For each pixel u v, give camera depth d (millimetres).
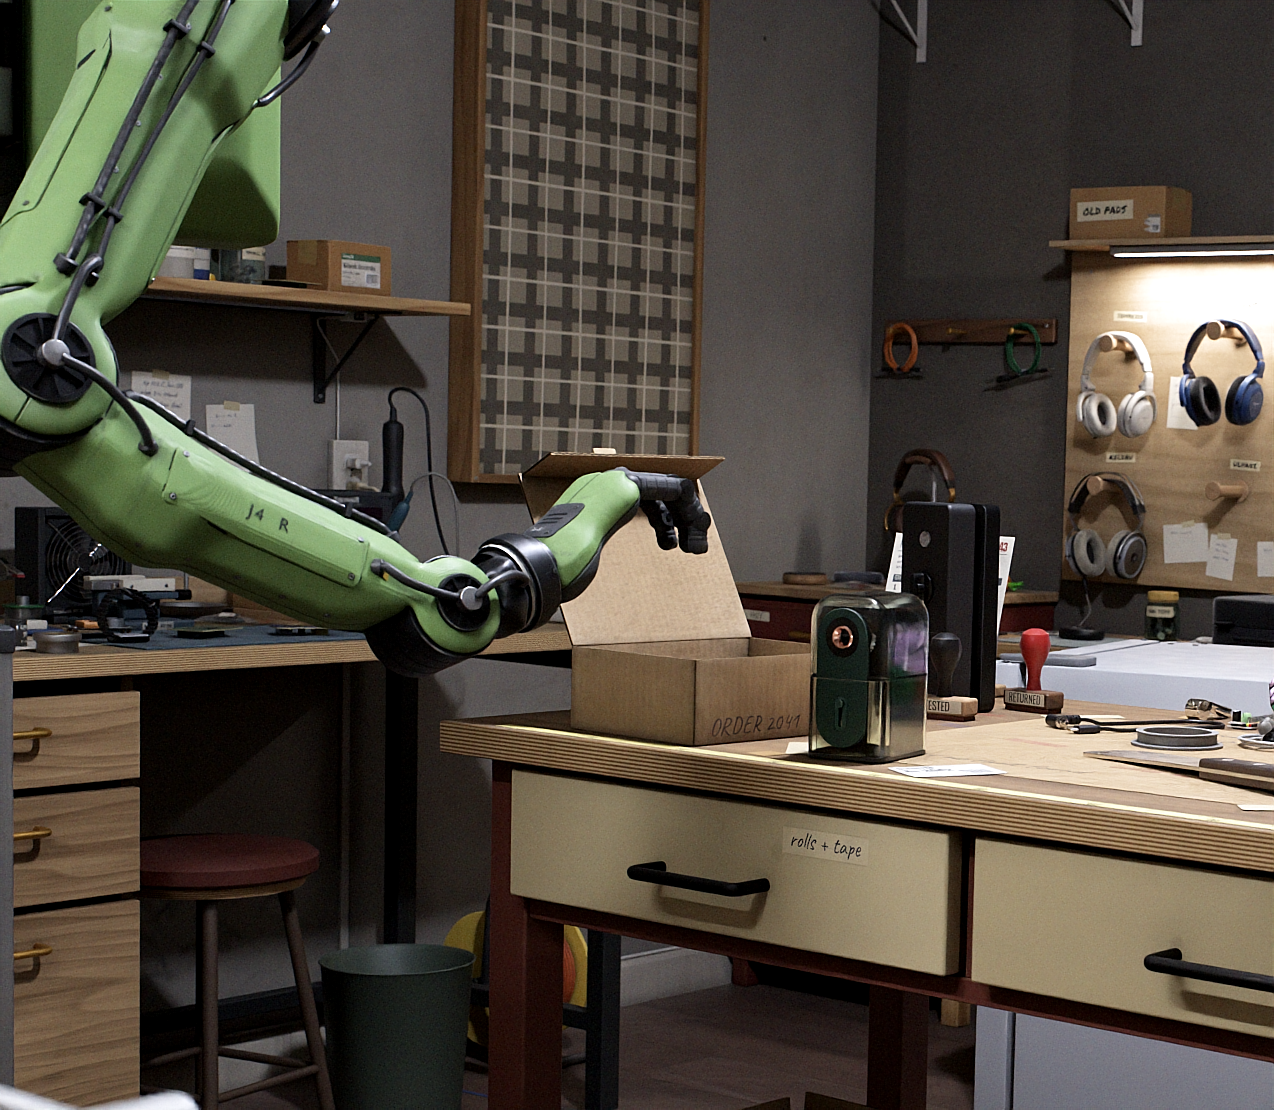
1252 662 3032
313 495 1533
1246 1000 1650
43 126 1617
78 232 1425
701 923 1933
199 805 4055
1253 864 1627
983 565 2273
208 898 3476
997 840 1763
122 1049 3293
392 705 4284
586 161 4547
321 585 1513
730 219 4955
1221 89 4800
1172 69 4862
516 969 2084
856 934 1843
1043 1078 2915
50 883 3189
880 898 1827
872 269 5318
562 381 4542
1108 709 2362
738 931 1911
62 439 1404
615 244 4620
